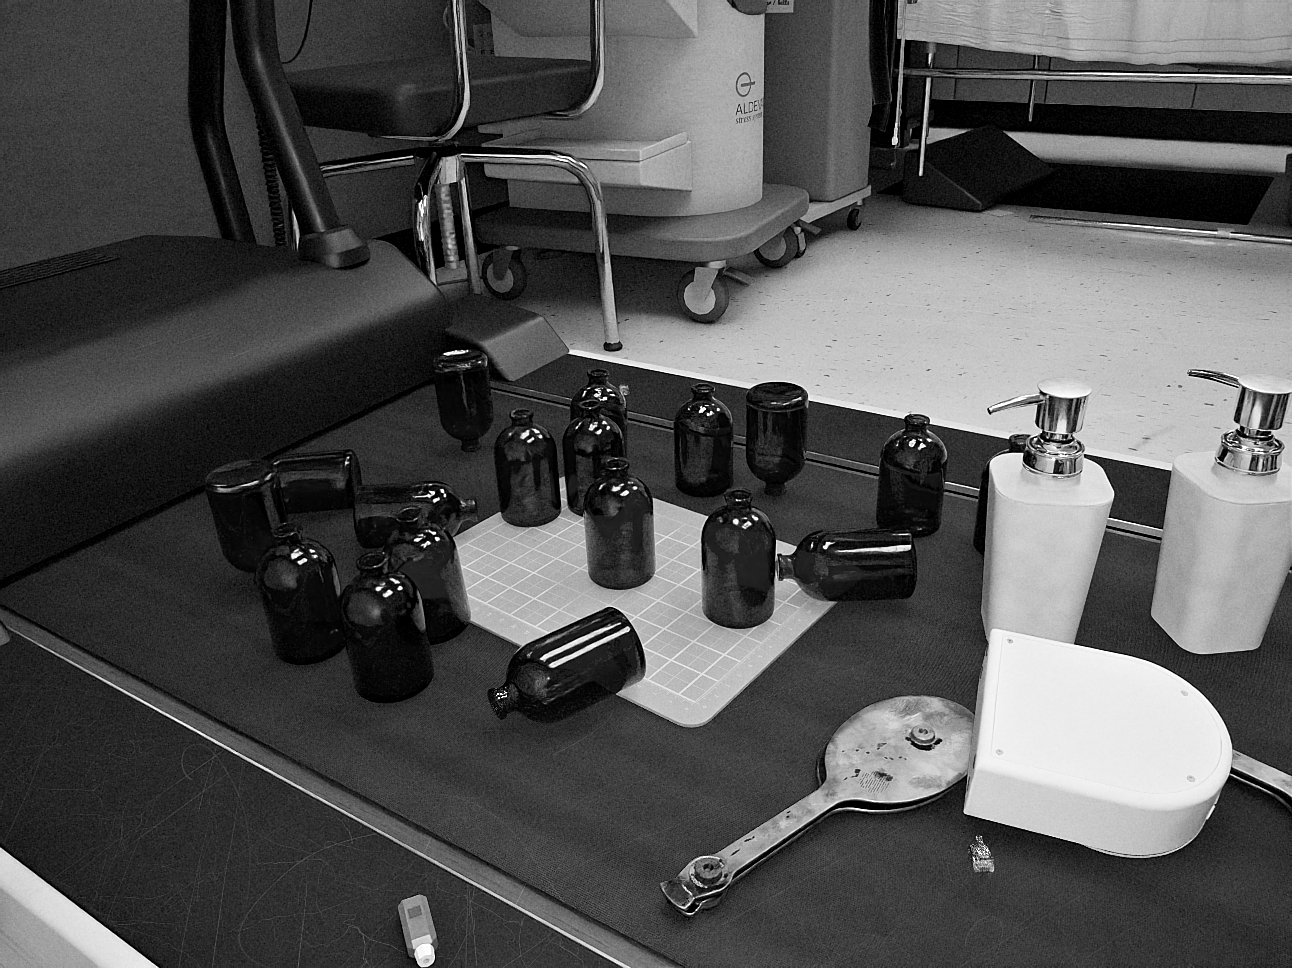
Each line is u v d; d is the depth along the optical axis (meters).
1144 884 0.503
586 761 0.596
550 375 1.147
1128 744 0.516
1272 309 1.788
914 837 0.535
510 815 0.560
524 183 1.980
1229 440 0.625
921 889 0.506
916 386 1.537
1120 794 0.495
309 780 0.596
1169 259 2.092
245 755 0.617
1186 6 1.943
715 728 0.617
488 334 1.153
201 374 0.927
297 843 0.542
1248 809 0.544
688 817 0.554
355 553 0.820
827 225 2.468
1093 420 1.403
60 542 0.825
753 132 1.892
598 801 0.567
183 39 1.687
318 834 0.548
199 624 0.739
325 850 0.537
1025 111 3.589
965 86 3.603
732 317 1.866
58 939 0.504
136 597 0.774
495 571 0.783
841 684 0.650
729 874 0.503
